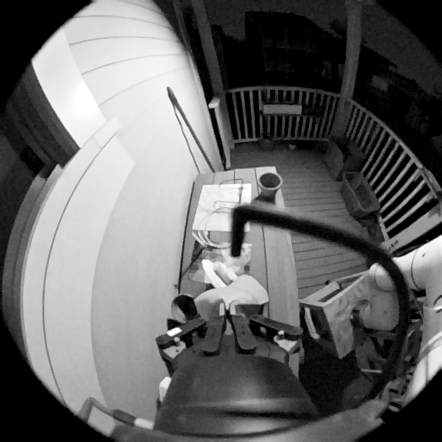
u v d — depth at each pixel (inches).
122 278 10.34
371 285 14.24
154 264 15.90
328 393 16.57
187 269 20.96
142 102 12.69
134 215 13.45
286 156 75.93
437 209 12.54
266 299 11.90
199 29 23.84
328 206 56.85
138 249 13.66
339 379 19.32
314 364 26.85
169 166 21.56
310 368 26.29
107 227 9.53
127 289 10.55
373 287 13.65
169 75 17.46
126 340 7.80
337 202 57.10
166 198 20.42
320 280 42.91
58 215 4.21
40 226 2.80
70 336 2.64
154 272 15.87
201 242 20.99
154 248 16.48
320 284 42.40
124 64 7.16
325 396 16.01
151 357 9.68
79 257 5.93
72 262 5.22
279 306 16.61
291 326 3.80
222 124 57.75
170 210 21.67
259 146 79.30
